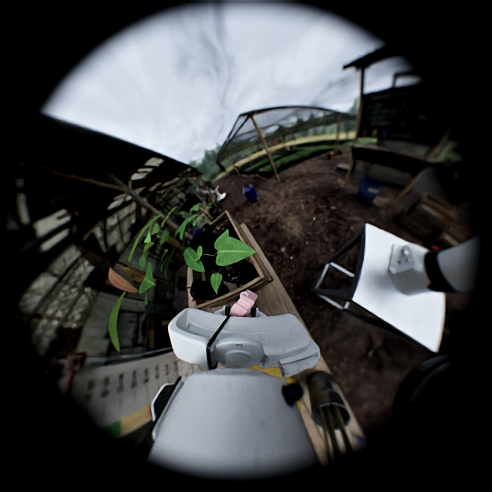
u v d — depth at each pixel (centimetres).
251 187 177.2
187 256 20.1
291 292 80.9
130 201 156.0
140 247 170.8
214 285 17.2
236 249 14.6
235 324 8.4
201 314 9.2
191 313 8.7
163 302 155.9
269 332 6.8
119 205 98.3
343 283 48.8
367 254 12.0
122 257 96.4
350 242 26.7
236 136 203.7
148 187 215.7
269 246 129.8
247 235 54.6
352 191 75.3
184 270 223.9
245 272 22.1
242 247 14.7
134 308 69.2
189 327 6.0
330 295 24.7
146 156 57.9
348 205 75.9
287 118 115.0
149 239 16.1
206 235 43.6
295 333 5.6
